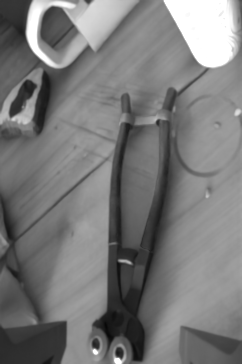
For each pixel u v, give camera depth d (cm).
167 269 25.8
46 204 35.7
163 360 23.6
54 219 34.3
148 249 26.0
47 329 11.6
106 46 38.6
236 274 22.7
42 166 38.0
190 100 29.6
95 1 34.4
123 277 27.8
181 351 13.2
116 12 36.5
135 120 31.3
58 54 38.9
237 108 26.7
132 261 26.4
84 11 34.5
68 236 32.5
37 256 34.0
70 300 30.0
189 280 24.5
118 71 36.1
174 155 28.8
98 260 29.7
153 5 36.5
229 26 25.2
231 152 25.9
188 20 24.7
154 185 29.0
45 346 11.2
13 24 47.8
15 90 43.0
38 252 34.1
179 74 31.3
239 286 22.3
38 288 32.6
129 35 37.0
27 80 39.8
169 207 27.5
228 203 24.7
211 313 22.8
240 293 22.1
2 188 41.1
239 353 7.7
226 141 26.4
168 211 27.4
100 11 35.4
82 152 35.1
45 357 11.2
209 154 26.9
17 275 34.8
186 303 24.1
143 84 33.4
